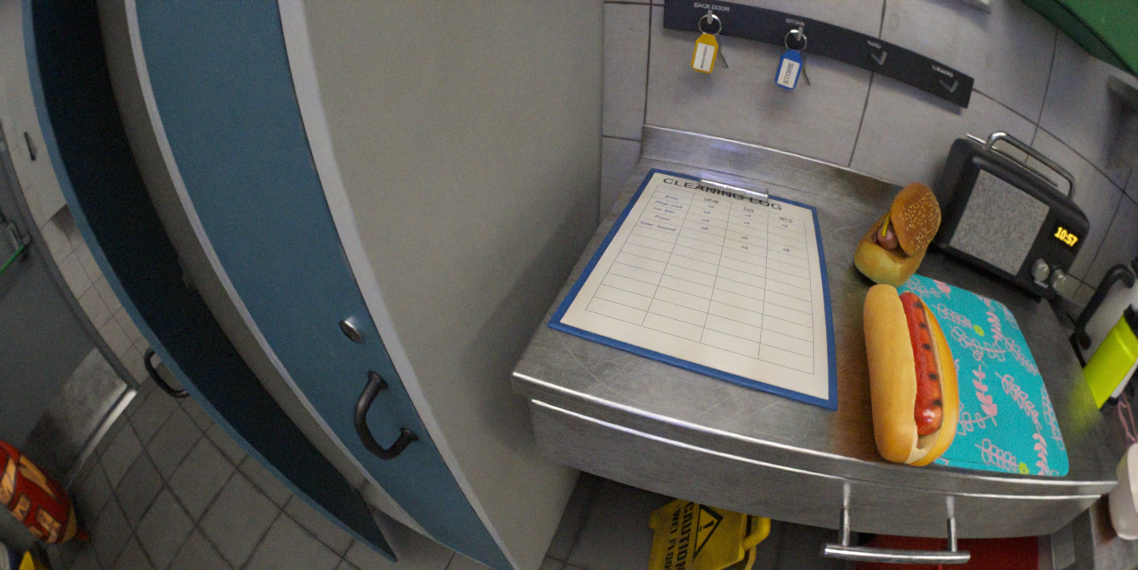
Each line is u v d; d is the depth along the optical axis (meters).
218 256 0.324
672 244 0.391
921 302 0.248
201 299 0.517
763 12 0.381
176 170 0.261
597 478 1.173
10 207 0.483
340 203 0.189
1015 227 0.287
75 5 0.125
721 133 0.515
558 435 0.314
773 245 0.391
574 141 0.476
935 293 0.333
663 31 0.456
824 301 0.326
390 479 0.585
